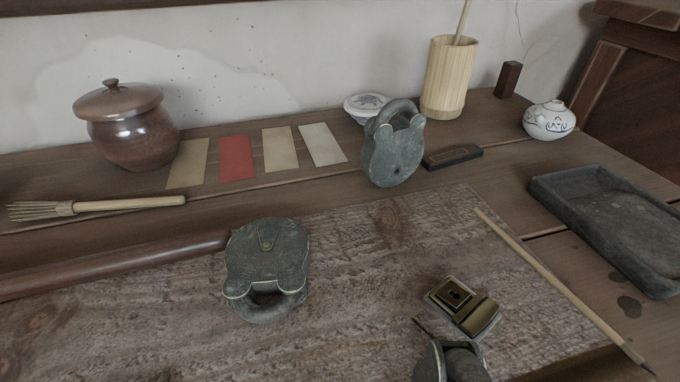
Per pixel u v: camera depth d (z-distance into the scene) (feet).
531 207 1.146
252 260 0.879
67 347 0.776
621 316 0.826
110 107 1.132
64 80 1.480
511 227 1.072
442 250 0.991
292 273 0.845
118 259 0.891
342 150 1.454
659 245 0.930
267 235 0.940
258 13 1.522
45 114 1.549
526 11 1.897
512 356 0.746
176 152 1.429
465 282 0.901
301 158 1.408
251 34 1.571
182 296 0.880
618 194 1.124
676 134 1.723
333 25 1.649
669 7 1.539
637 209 1.049
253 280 0.830
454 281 0.881
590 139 1.497
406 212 1.124
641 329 0.799
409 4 1.686
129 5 1.342
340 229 1.065
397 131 1.075
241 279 0.832
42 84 1.467
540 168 1.326
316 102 1.903
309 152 1.445
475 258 0.965
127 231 1.083
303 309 0.845
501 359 0.741
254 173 1.324
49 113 1.551
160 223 1.110
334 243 1.019
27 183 1.296
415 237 1.033
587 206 1.064
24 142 1.604
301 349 0.765
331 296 0.873
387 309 0.841
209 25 1.498
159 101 1.233
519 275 0.917
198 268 0.951
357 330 0.799
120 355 0.760
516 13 1.887
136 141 1.210
